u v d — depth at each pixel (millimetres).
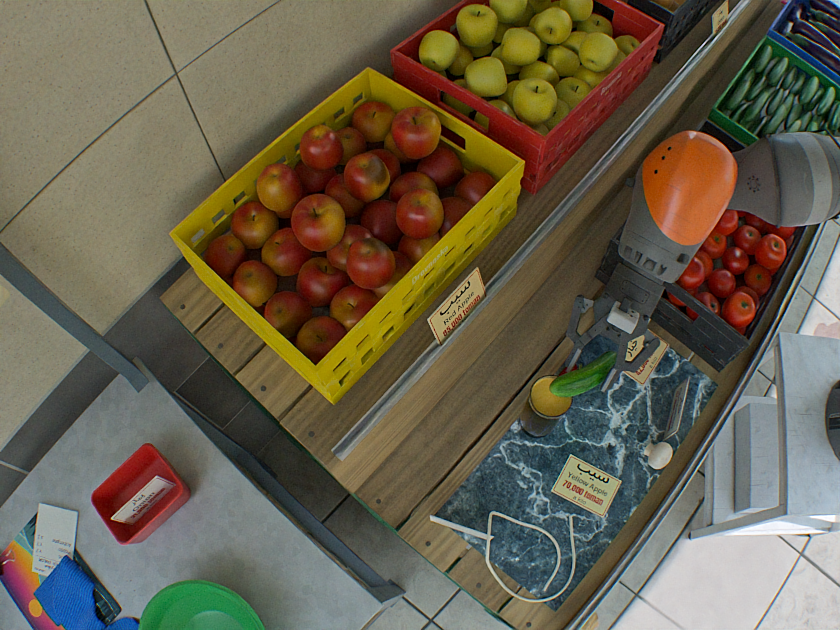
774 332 1022
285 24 794
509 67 987
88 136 648
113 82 629
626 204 1189
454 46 922
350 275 774
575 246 1151
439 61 921
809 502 1046
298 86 908
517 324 1088
